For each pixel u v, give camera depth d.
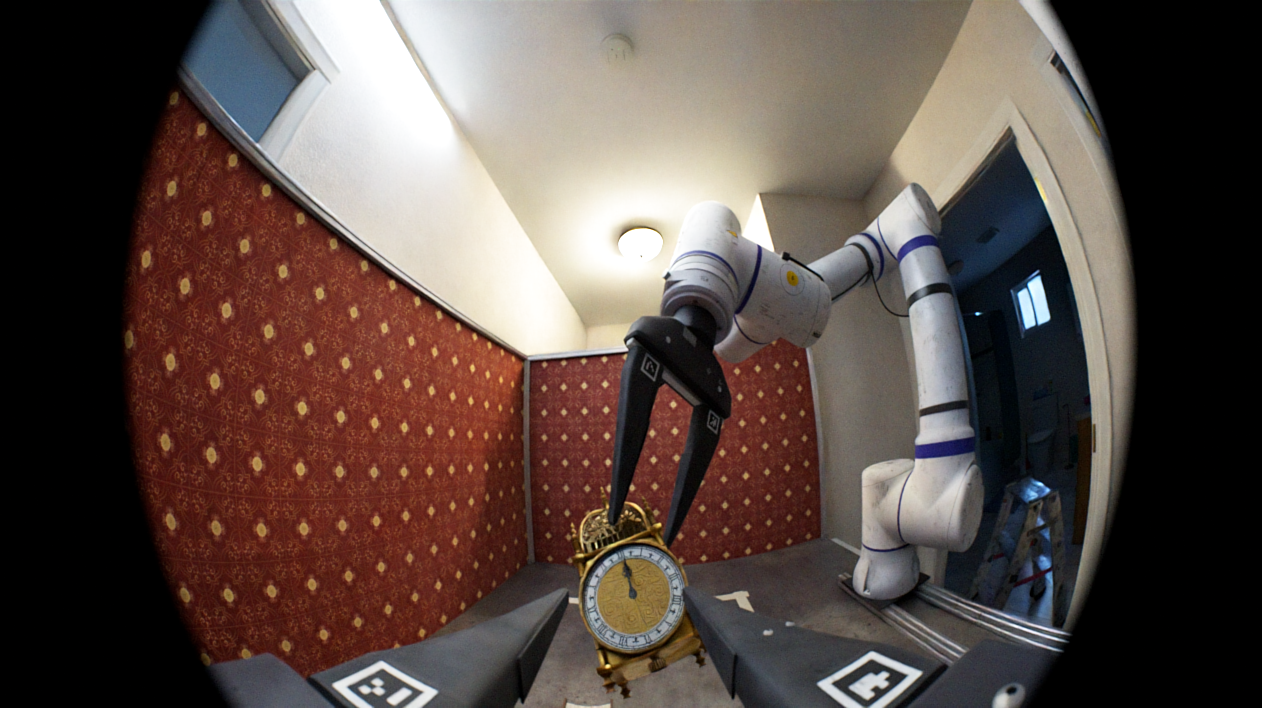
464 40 0.623
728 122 1.041
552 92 0.893
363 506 0.379
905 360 1.104
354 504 0.358
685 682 0.385
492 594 0.728
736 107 0.969
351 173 0.462
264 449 0.184
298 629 0.126
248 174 0.133
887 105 0.758
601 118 1.027
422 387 0.627
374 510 0.406
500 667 0.050
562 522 1.089
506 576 0.852
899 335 1.141
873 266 0.561
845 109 0.860
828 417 1.111
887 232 0.536
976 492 0.242
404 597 0.407
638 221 1.657
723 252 0.355
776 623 0.069
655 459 1.111
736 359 0.552
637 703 0.339
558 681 0.394
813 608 0.510
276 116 0.202
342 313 0.390
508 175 1.238
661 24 0.683
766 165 1.244
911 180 0.897
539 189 1.355
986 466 1.431
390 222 0.634
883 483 0.467
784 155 1.171
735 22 0.649
